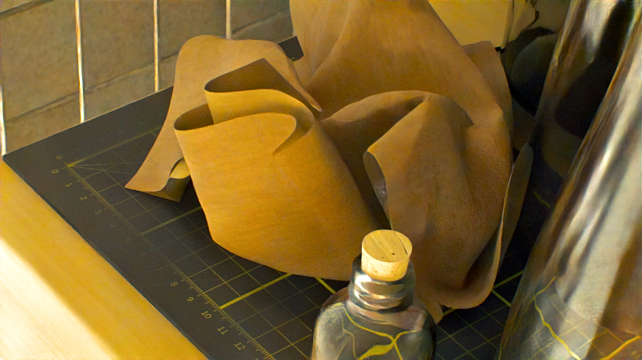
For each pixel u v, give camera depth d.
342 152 0.690
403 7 0.713
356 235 0.650
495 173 0.689
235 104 0.642
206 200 0.660
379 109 0.672
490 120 0.698
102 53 1.113
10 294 0.759
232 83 0.656
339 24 0.724
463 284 0.691
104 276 0.706
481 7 0.865
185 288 0.701
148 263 0.710
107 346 0.678
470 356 0.684
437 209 0.658
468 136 0.696
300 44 0.778
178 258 0.713
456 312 0.702
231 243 0.672
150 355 0.676
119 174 0.749
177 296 0.697
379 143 0.639
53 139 0.763
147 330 0.686
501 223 0.657
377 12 0.710
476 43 0.776
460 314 0.701
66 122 1.125
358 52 0.709
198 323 0.687
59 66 1.095
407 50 0.707
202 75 0.750
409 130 0.643
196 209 0.736
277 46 0.716
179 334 0.685
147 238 0.721
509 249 0.732
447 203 0.661
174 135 0.751
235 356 0.675
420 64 0.708
